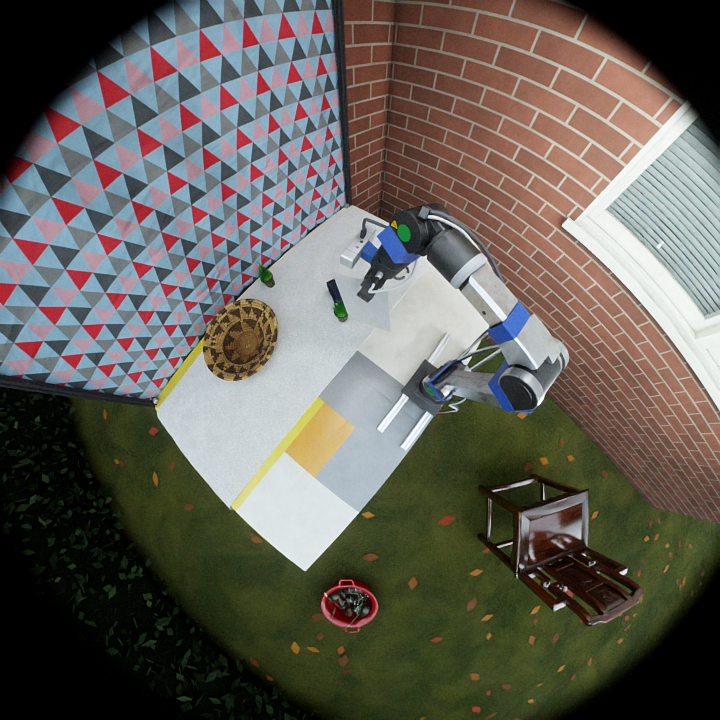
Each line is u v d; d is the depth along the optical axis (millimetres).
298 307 739
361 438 633
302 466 605
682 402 588
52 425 1034
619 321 691
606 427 1154
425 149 763
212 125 301
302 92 376
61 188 160
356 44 375
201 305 627
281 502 571
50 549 525
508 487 1222
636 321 621
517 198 689
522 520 813
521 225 769
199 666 635
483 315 253
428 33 350
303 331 717
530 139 479
